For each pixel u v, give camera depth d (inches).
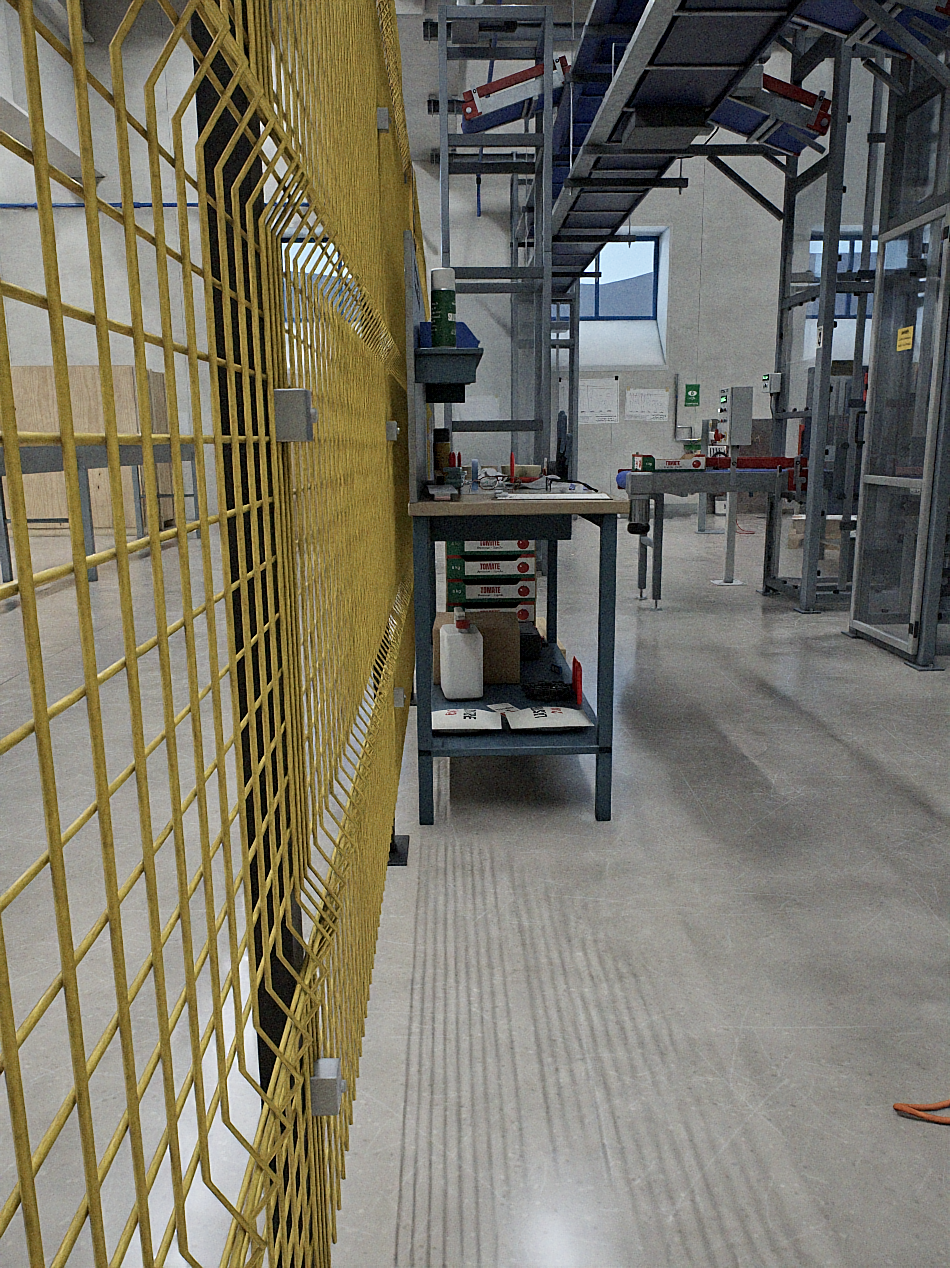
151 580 296.24
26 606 12.82
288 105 35.36
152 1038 68.54
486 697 124.55
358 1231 51.64
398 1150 57.50
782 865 95.17
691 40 177.93
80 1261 49.92
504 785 117.91
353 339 59.31
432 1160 56.67
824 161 215.09
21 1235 51.59
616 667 177.97
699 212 496.81
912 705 151.03
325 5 46.82
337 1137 44.74
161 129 481.13
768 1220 52.09
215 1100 23.23
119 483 16.36
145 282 496.18
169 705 19.17
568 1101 61.60
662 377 513.88
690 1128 59.08
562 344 481.40
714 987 74.19
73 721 146.86
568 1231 51.50
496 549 165.17
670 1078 63.71
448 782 119.13
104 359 15.87
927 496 169.35
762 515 517.44
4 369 12.21
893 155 182.23
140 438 18.12
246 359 27.06
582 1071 64.50
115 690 165.01
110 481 16.34
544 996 73.22
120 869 95.74
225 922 84.98
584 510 98.30
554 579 155.04
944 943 80.28
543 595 260.54
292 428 32.10
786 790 115.31
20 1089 12.27
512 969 76.99
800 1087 62.70
